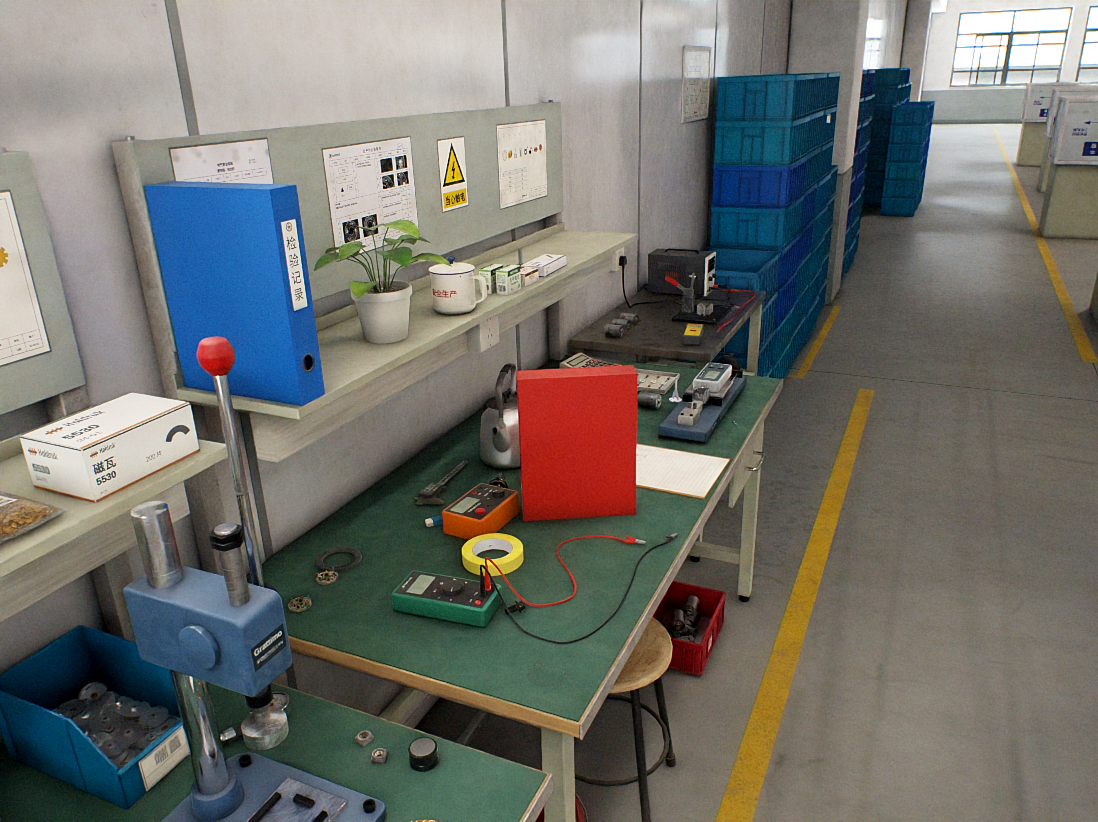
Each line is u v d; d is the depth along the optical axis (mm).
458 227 2072
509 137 2245
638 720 1844
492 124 2155
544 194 2486
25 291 1105
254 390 1301
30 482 1048
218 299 1264
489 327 1869
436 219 1978
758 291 3491
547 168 2483
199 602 908
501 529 1751
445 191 1995
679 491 1880
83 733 1077
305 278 1239
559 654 1367
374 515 1823
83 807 1103
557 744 1297
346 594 1545
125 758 1142
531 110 2341
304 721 1240
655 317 3164
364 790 1116
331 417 1457
